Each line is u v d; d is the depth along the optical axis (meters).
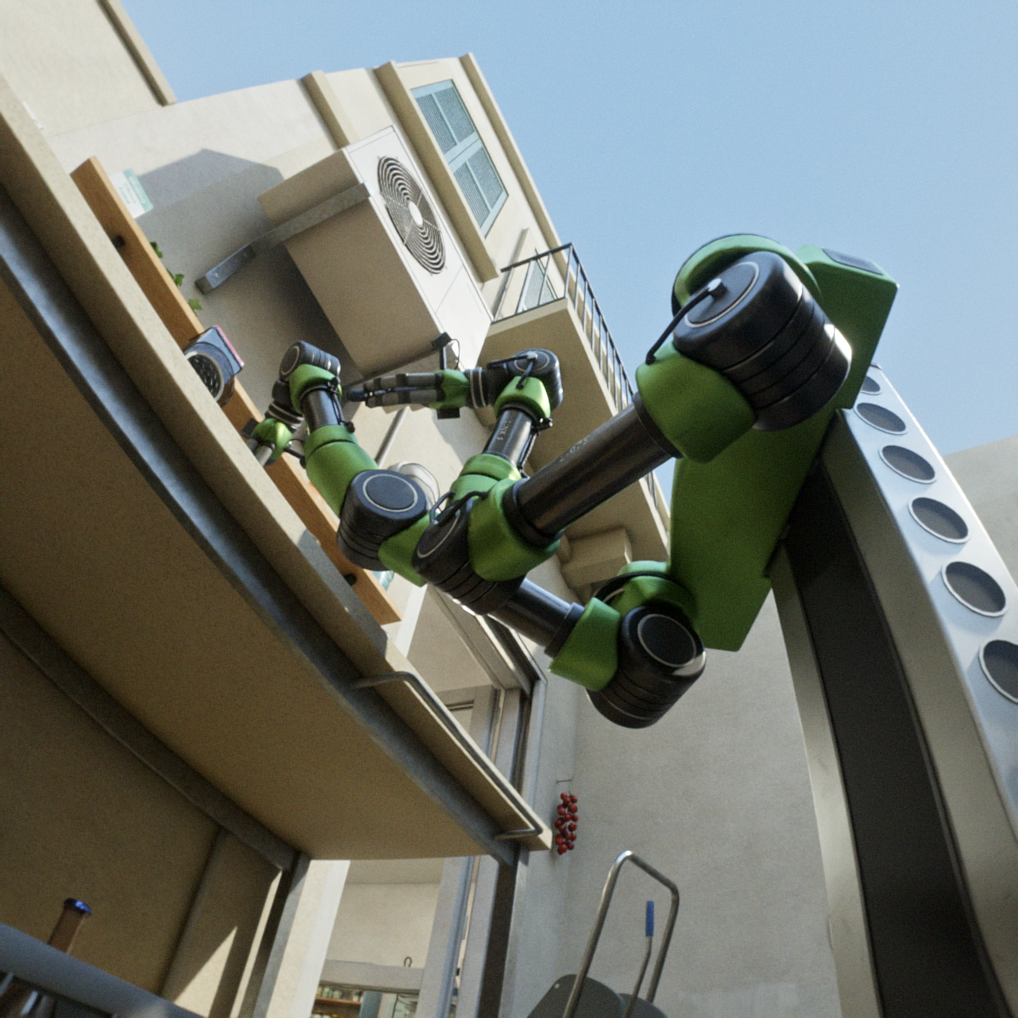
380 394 0.931
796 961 1.864
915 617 0.491
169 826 1.026
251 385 1.581
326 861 1.357
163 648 0.844
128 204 1.122
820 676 0.642
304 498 1.378
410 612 2.019
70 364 0.524
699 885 2.248
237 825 1.101
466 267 2.157
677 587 0.867
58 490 0.689
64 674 0.880
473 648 2.811
